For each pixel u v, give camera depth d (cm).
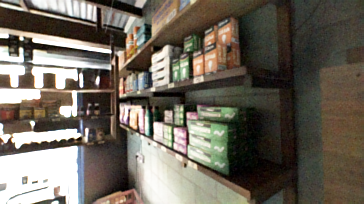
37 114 118.7
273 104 55.4
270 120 56.3
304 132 47.7
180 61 63.9
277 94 54.4
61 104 145.7
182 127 69.1
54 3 186.5
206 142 50.9
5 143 110.6
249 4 54.2
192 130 57.2
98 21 167.2
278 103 54.0
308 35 46.6
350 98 37.3
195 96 93.3
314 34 45.4
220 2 52.7
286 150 49.6
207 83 53.1
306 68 47.1
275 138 54.9
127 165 214.3
